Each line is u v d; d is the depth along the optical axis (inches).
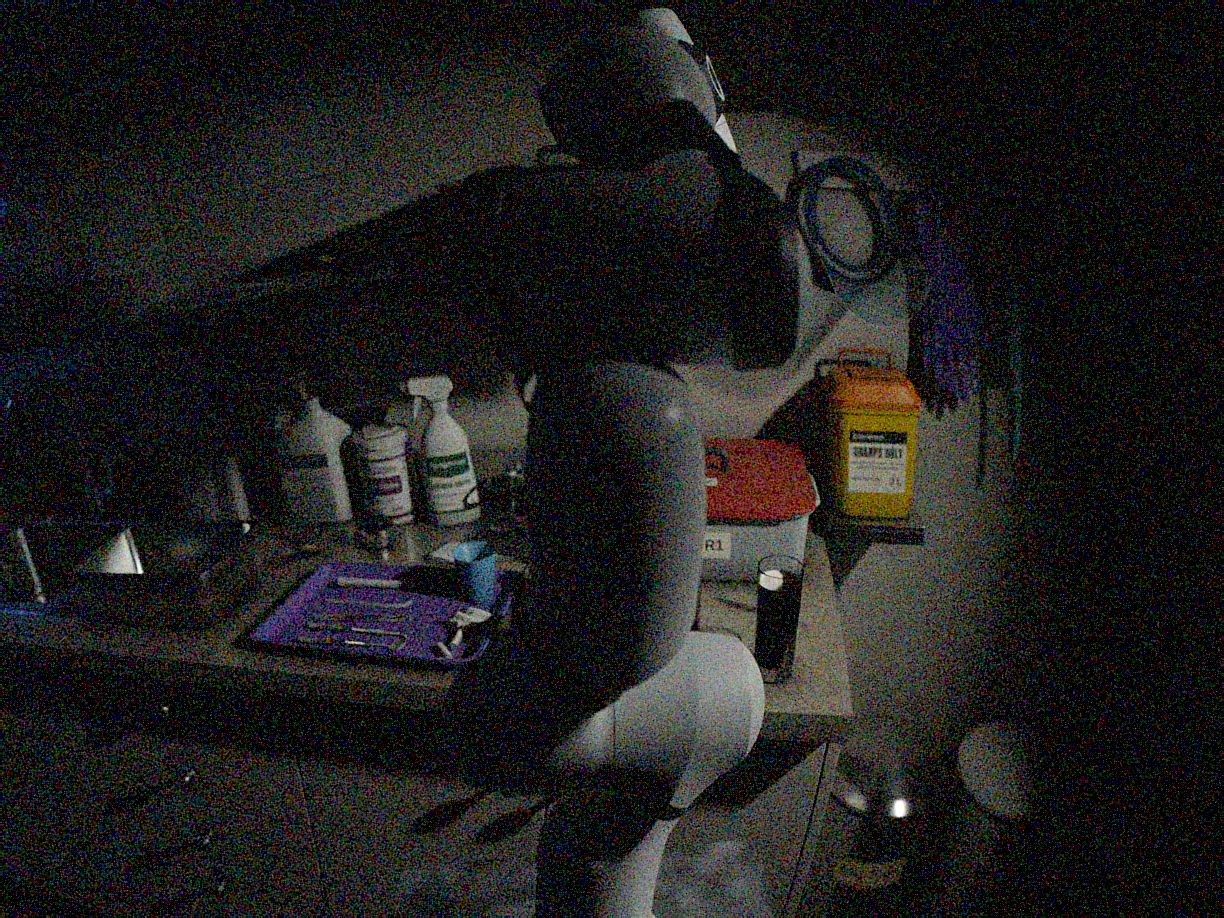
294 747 50.65
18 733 67.82
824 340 38.69
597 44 13.60
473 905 32.93
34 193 70.06
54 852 74.09
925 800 34.22
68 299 73.89
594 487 14.41
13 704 66.21
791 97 32.58
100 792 64.95
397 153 51.16
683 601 15.95
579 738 19.93
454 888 34.21
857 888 38.38
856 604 43.77
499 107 45.31
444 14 43.66
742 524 37.37
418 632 45.35
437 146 49.26
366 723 46.36
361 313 58.89
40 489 86.56
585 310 14.66
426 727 43.99
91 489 78.25
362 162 52.96
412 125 49.47
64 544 81.71
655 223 13.03
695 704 18.99
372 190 53.63
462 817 45.21
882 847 36.31
